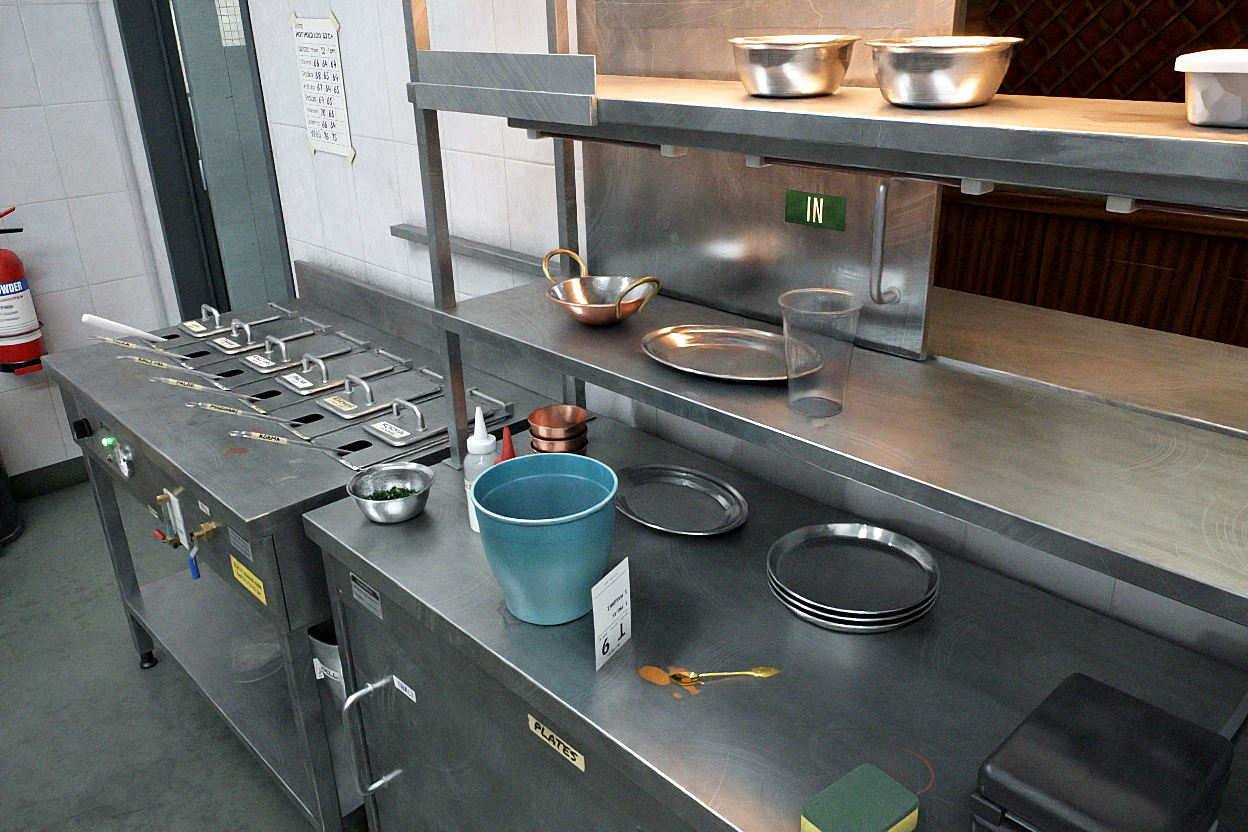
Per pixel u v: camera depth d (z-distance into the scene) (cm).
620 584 114.3
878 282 124.0
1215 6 219.2
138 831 205.0
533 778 124.6
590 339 138.4
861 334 133.7
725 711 106.3
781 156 108.0
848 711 105.8
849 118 90.1
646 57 147.8
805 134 94.1
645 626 121.0
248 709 206.8
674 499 151.2
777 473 157.8
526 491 129.3
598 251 168.7
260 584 159.2
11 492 320.3
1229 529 85.9
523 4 169.9
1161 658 112.7
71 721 237.3
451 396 159.2
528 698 113.6
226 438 177.4
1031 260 265.6
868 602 120.7
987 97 91.9
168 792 214.9
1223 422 106.7
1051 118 83.4
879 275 123.6
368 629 151.0
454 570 134.1
